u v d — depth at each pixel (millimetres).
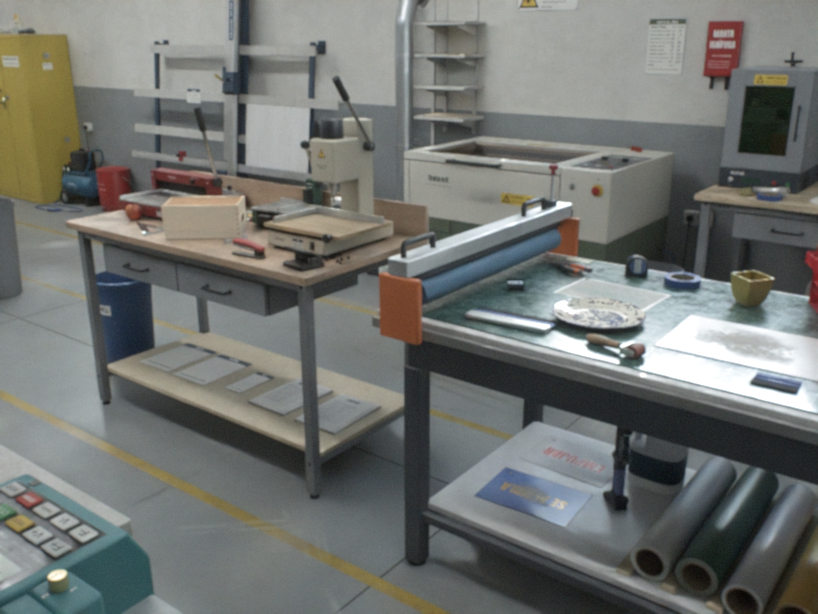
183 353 3941
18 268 5402
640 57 4730
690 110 4635
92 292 3639
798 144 3891
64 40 8147
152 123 7681
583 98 5007
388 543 2776
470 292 2553
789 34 4230
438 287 2367
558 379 2142
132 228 3407
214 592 2536
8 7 8679
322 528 2861
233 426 3605
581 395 2111
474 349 2195
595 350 2085
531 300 2475
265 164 6540
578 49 4946
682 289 2575
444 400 3852
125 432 3554
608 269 2794
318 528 2861
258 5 6464
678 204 4816
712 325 2251
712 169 4644
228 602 2491
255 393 3506
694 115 4628
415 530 2609
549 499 2621
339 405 3363
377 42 5848
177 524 2887
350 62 6045
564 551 2364
